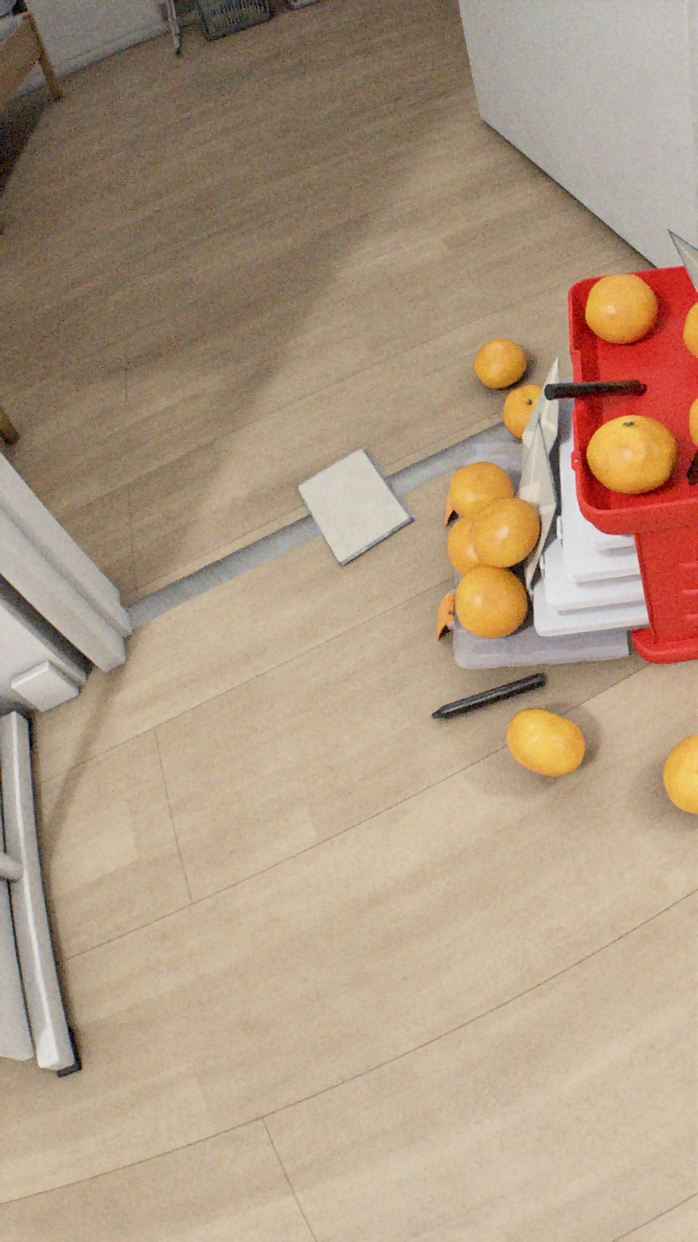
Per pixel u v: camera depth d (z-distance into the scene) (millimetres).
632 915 515
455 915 513
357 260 1193
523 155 1428
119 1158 329
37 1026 372
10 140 2073
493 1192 360
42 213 1524
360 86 1833
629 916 515
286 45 2267
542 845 557
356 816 569
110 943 460
